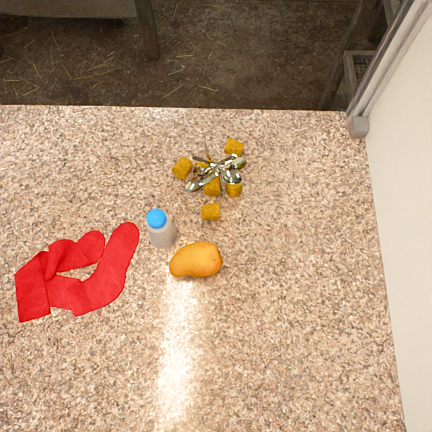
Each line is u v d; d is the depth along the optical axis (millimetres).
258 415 694
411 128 689
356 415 694
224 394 706
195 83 1891
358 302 770
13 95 1859
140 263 797
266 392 708
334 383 714
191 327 750
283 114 938
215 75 1910
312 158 893
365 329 751
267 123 928
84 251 803
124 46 1978
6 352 731
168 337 743
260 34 2015
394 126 757
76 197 852
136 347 736
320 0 2113
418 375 647
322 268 795
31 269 780
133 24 2037
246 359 729
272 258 803
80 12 1792
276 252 808
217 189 825
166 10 2076
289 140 911
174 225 829
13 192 856
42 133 914
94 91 1869
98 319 755
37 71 1915
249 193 858
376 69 755
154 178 871
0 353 730
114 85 1884
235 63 1940
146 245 812
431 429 612
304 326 752
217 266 746
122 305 765
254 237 820
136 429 684
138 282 782
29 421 688
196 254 741
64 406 697
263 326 751
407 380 683
